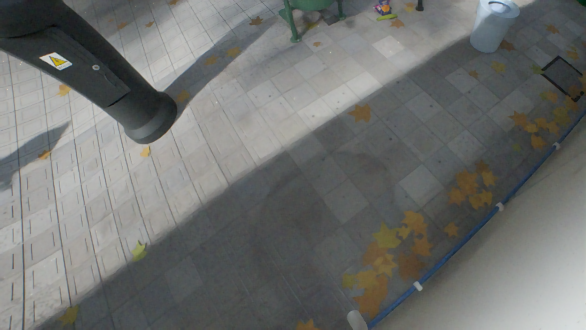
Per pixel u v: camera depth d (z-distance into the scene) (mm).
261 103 1754
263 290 1264
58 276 1228
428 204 1471
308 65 1904
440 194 1496
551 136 1678
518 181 1535
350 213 1444
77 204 1415
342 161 1575
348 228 1409
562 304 282
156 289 1231
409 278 1305
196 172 1533
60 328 1123
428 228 1416
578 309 249
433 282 1111
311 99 1768
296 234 1390
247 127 1671
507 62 1962
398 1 2269
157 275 1263
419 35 2063
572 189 636
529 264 473
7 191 1449
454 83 1848
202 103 1758
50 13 889
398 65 1912
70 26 952
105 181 1491
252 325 1189
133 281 1242
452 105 1763
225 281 1273
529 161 1594
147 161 1559
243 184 1506
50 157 1567
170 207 1432
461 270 900
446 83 1846
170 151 1591
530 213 806
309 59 1931
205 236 1368
